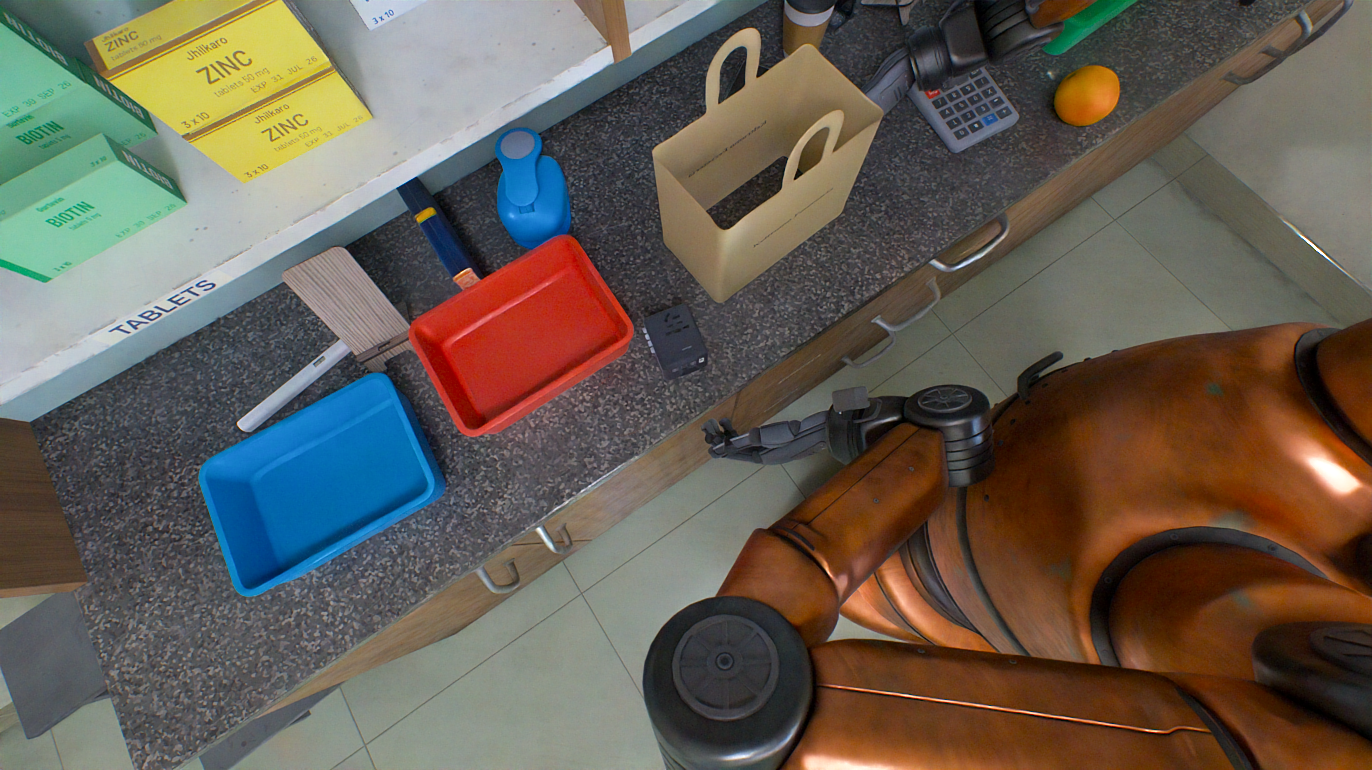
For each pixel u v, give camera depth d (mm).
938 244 713
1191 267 1600
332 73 388
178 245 408
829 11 708
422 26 453
